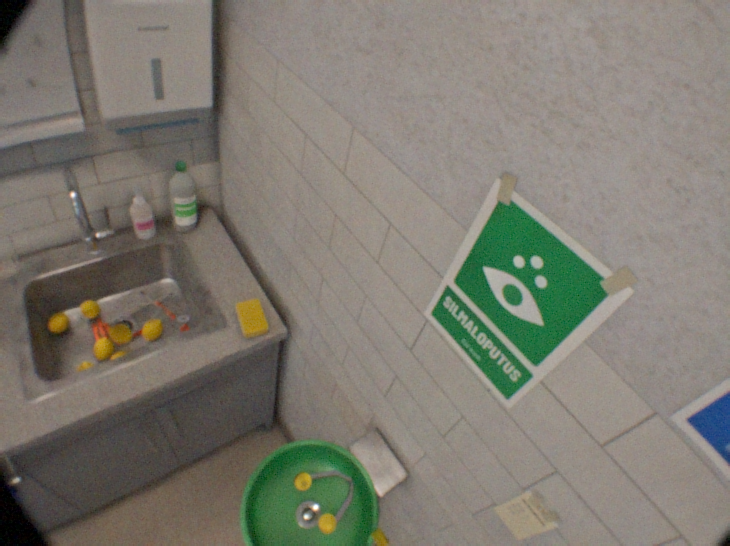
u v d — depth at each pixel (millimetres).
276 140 911
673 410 371
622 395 415
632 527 443
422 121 533
